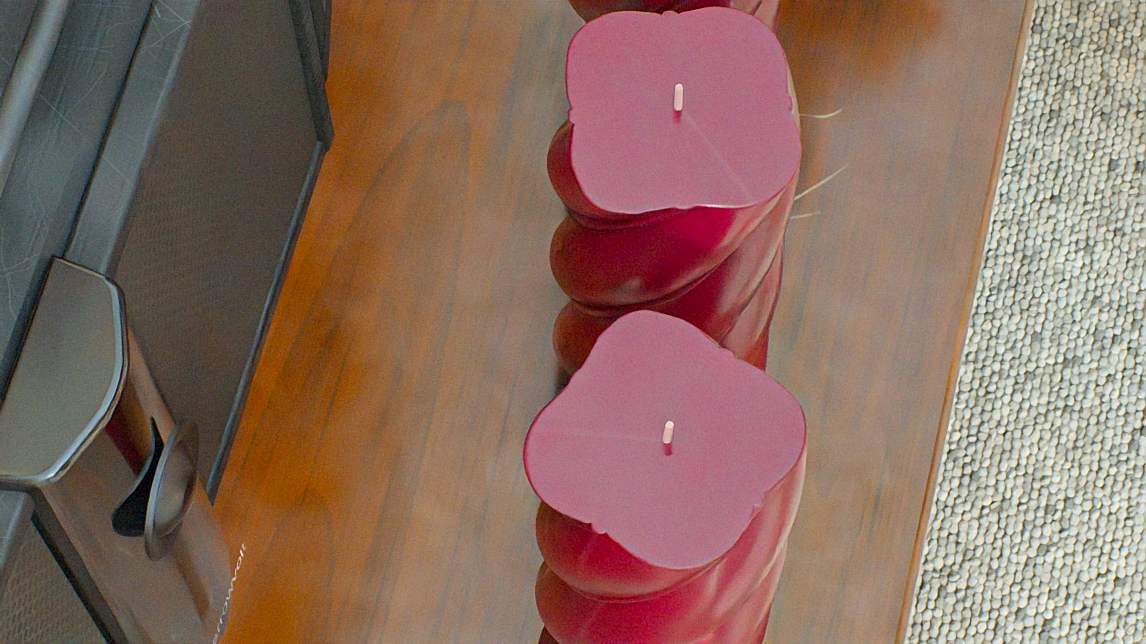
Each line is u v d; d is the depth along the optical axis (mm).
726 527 673
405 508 888
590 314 813
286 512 888
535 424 686
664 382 690
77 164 617
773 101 723
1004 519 1295
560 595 770
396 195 936
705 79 726
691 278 745
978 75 953
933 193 934
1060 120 1383
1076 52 1399
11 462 582
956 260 923
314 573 879
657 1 800
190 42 635
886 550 881
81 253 609
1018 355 1330
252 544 884
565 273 785
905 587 876
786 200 751
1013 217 1361
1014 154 1375
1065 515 1295
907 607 875
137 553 656
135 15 634
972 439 1312
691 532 673
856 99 949
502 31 962
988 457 1308
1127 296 1342
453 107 950
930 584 1282
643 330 696
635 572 677
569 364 850
